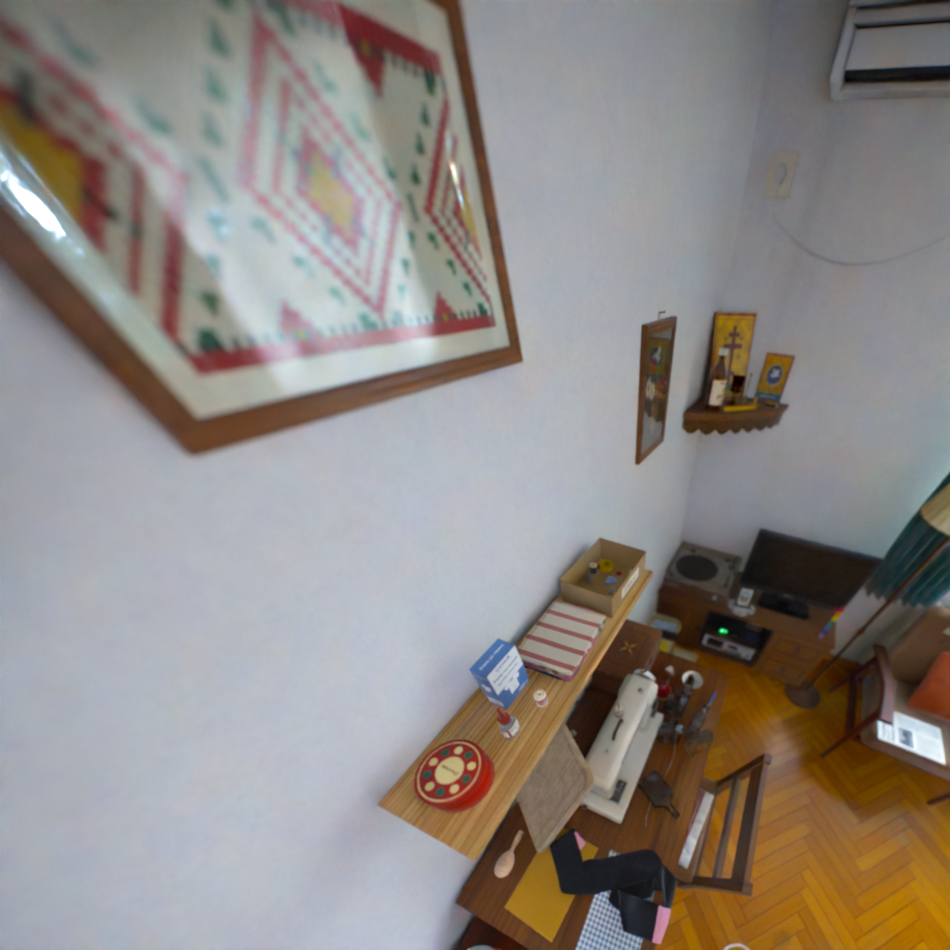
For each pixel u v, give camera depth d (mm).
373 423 336
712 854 1577
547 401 561
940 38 739
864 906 1476
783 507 1755
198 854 323
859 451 1455
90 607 221
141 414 214
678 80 592
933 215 980
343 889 511
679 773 1087
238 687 308
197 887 332
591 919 839
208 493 251
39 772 224
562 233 472
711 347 1282
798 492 1673
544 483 630
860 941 1399
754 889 1497
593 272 558
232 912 371
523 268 433
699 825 1250
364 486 348
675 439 1316
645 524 1332
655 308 799
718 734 1977
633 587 868
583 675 685
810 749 1943
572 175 454
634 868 906
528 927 824
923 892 1520
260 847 375
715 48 663
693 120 678
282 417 264
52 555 202
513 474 545
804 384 1366
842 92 867
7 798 216
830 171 993
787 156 983
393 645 445
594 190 499
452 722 605
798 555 1657
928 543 1369
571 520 773
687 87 622
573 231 489
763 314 1265
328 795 432
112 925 284
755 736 1980
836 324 1211
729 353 1313
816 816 1708
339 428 312
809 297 1189
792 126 965
